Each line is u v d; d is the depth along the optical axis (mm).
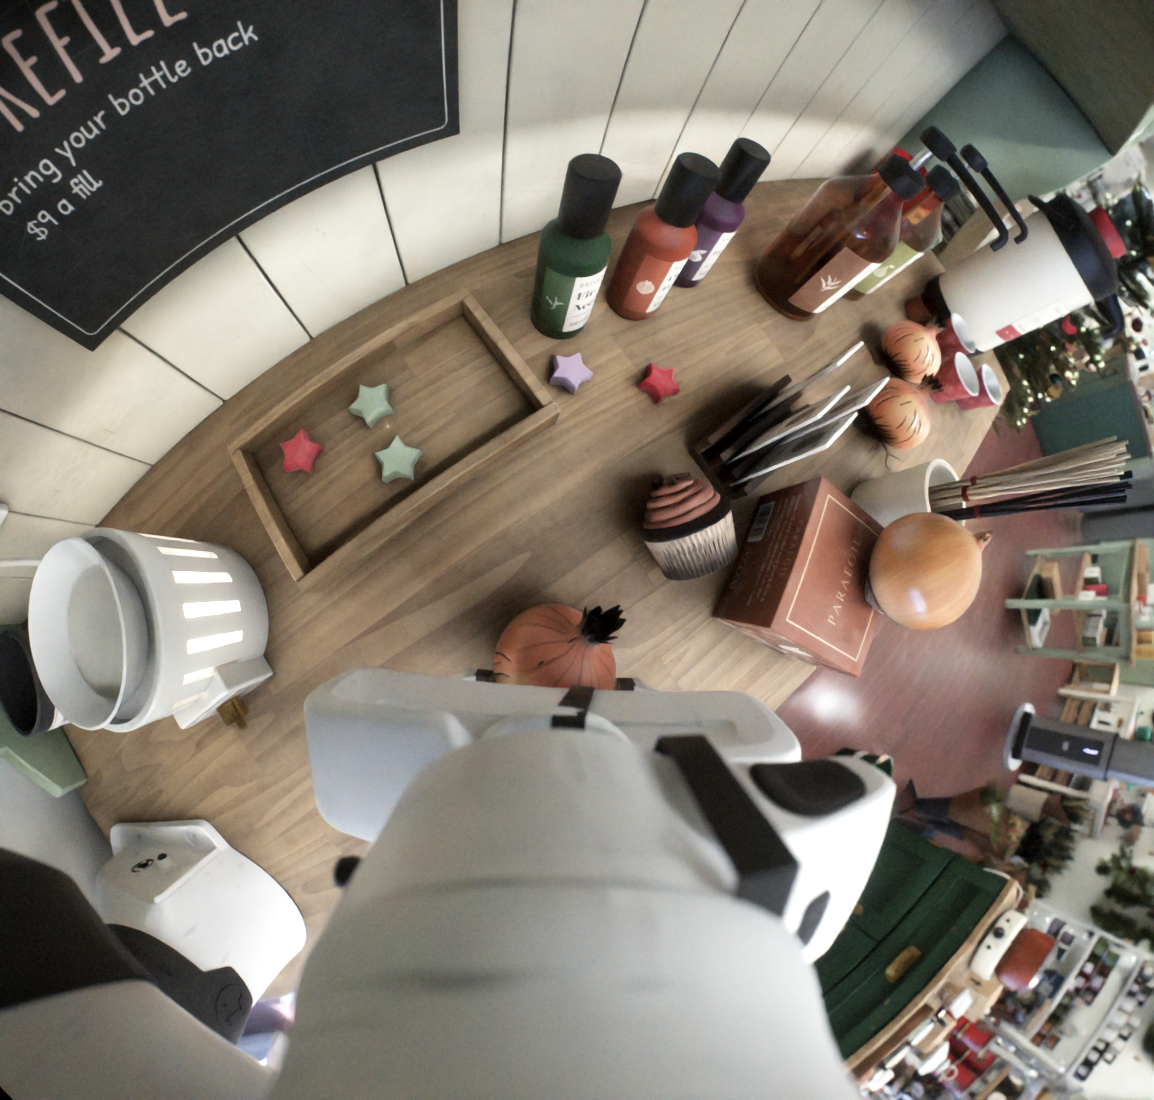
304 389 224
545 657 203
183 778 197
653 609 285
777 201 365
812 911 56
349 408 237
